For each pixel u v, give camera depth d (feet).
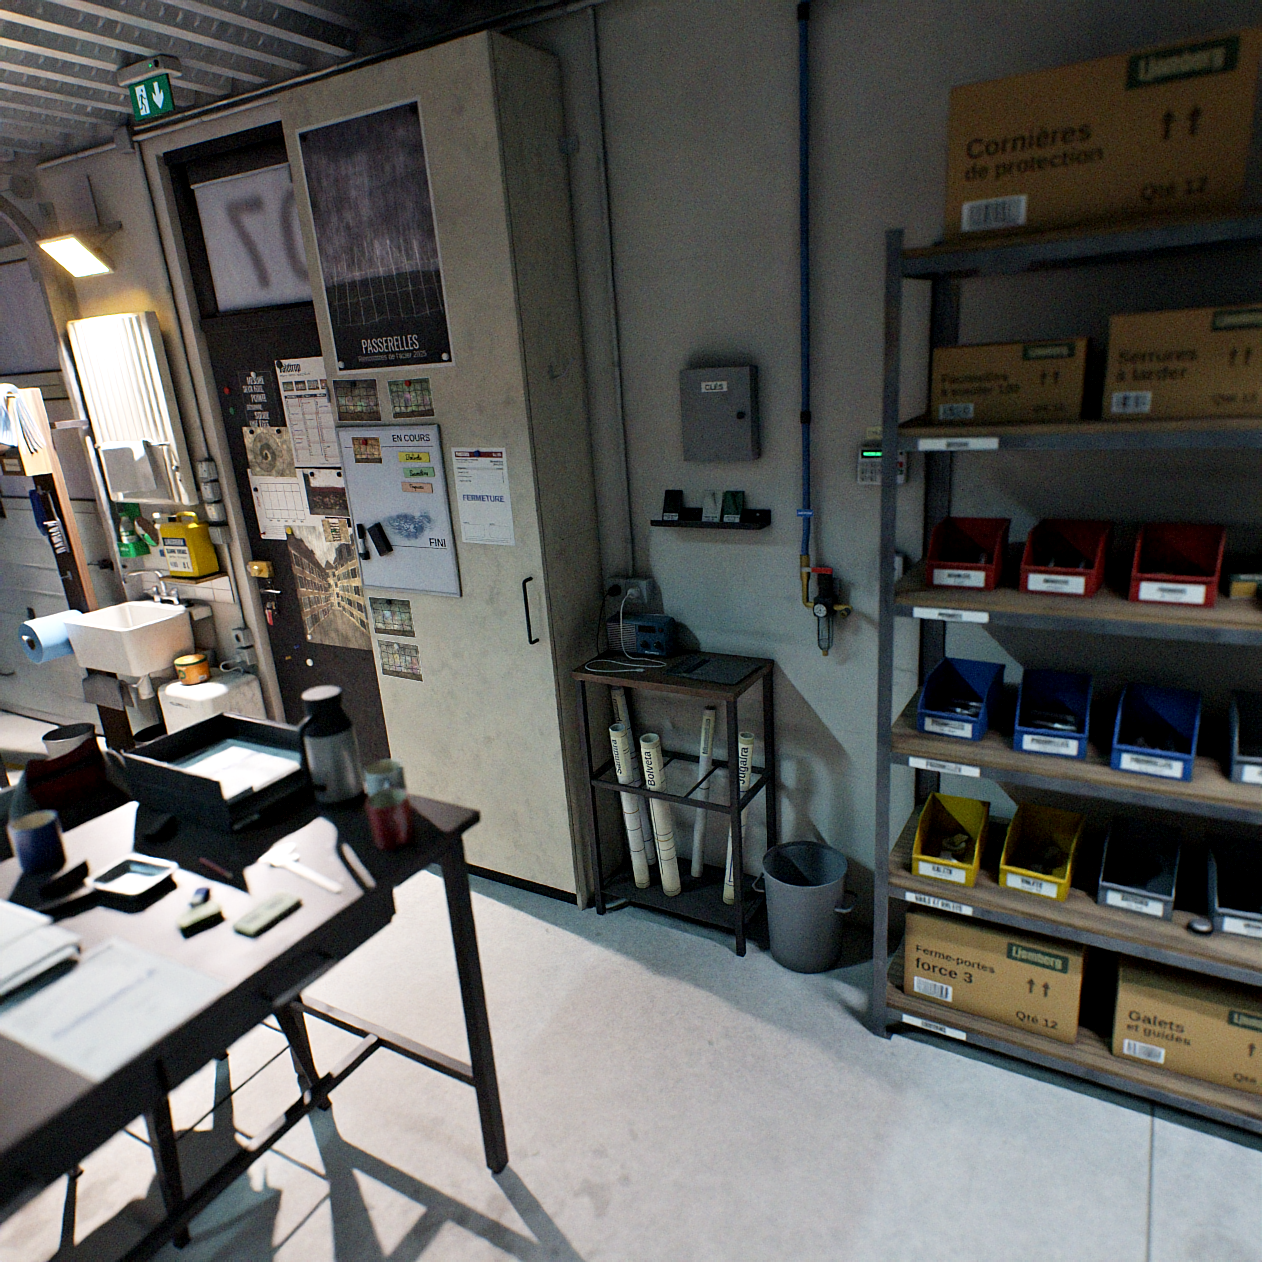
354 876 5.486
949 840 7.927
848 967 9.027
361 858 5.681
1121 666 7.531
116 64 9.373
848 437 8.092
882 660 7.006
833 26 7.175
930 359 7.473
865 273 7.603
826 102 7.362
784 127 7.579
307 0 8.126
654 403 8.960
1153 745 6.865
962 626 8.092
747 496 8.760
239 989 4.619
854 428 8.040
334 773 6.267
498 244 8.066
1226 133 5.188
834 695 8.939
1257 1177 6.598
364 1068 8.200
